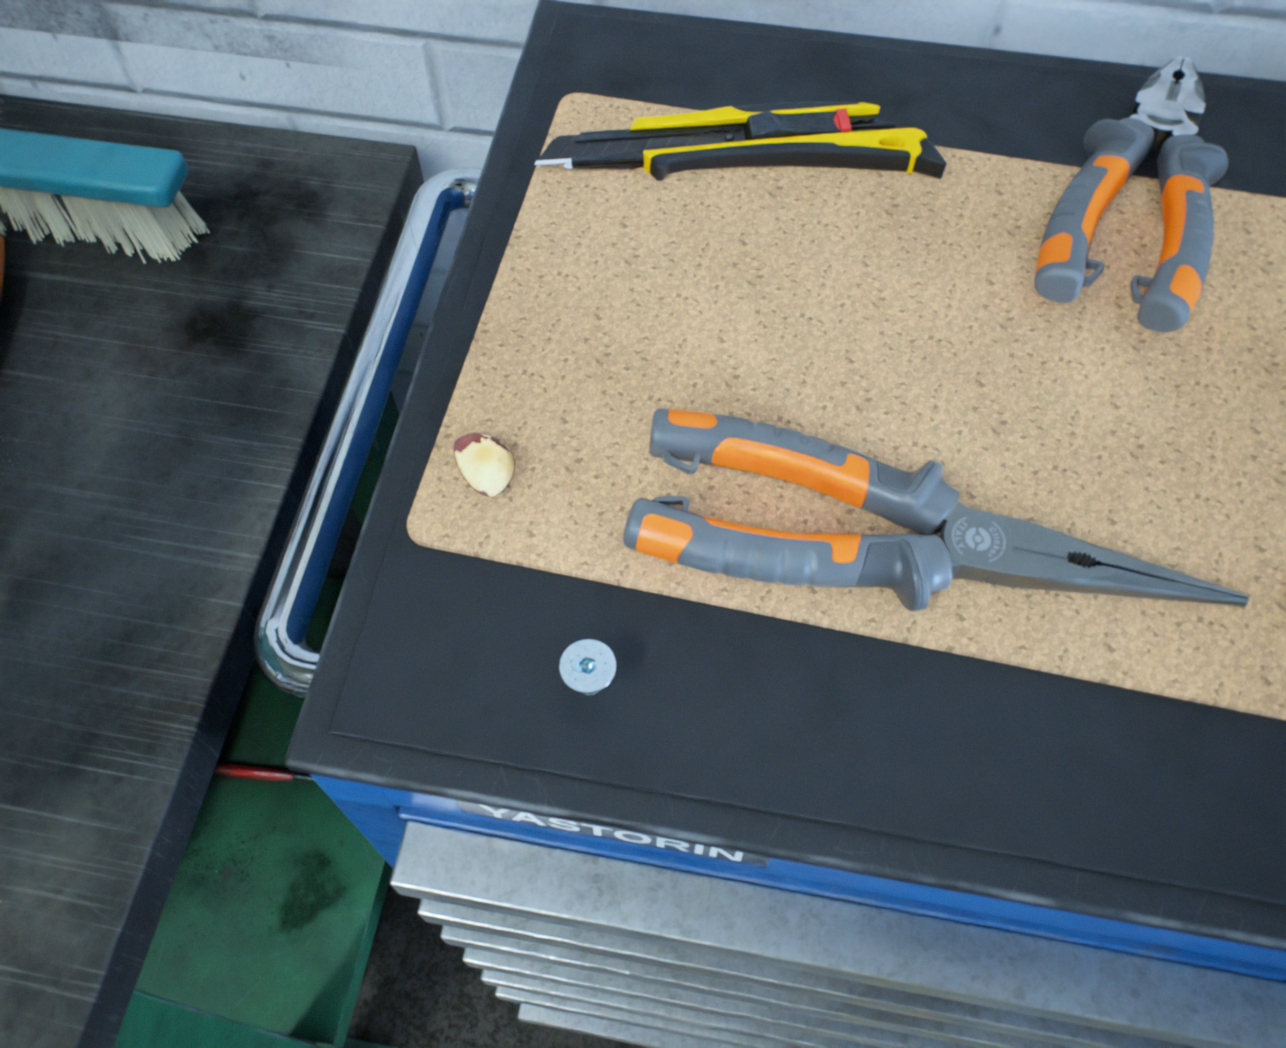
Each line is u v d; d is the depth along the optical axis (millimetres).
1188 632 431
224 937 1129
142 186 657
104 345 683
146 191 657
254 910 1141
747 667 430
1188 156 520
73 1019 503
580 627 439
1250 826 399
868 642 434
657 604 443
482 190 554
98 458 644
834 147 538
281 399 662
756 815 406
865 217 534
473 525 457
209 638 590
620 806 408
